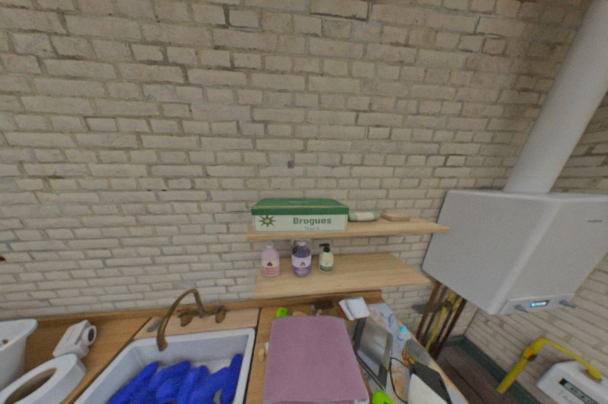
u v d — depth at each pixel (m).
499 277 0.507
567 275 0.501
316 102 0.509
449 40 0.489
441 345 0.958
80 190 0.521
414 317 0.959
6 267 0.575
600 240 0.460
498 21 0.488
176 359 0.633
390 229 0.452
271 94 0.488
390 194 0.650
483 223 0.545
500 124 0.601
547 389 0.660
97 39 0.406
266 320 0.684
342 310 0.691
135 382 0.545
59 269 0.603
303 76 0.479
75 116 0.452
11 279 0.593
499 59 0.524
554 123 0.467
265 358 0.541
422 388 0.396
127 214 0.562
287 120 0.516
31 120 0.443
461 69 0.524
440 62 0.509
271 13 0.423
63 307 0.661
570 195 0.472
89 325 0.612
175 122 0.482
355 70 0.488
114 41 0.411
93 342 0.593
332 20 0.445
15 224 0.531
